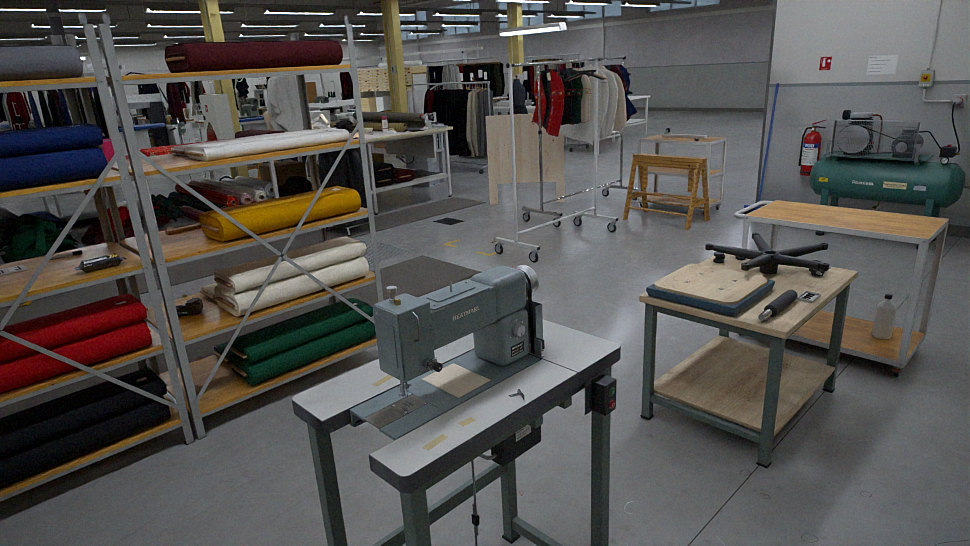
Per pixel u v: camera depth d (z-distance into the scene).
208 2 8.574
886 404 2.844
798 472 2.427
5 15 17.980
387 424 1.338
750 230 5.688
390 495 2.437
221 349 3.353
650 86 18.175
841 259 4.782
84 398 2.639
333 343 3.328
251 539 2.249
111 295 4.955
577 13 18.208
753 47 15.813
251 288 2.996
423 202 7.714
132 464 2.737
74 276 2.461
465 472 2.547
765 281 2.582
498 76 13.336
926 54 4.981
